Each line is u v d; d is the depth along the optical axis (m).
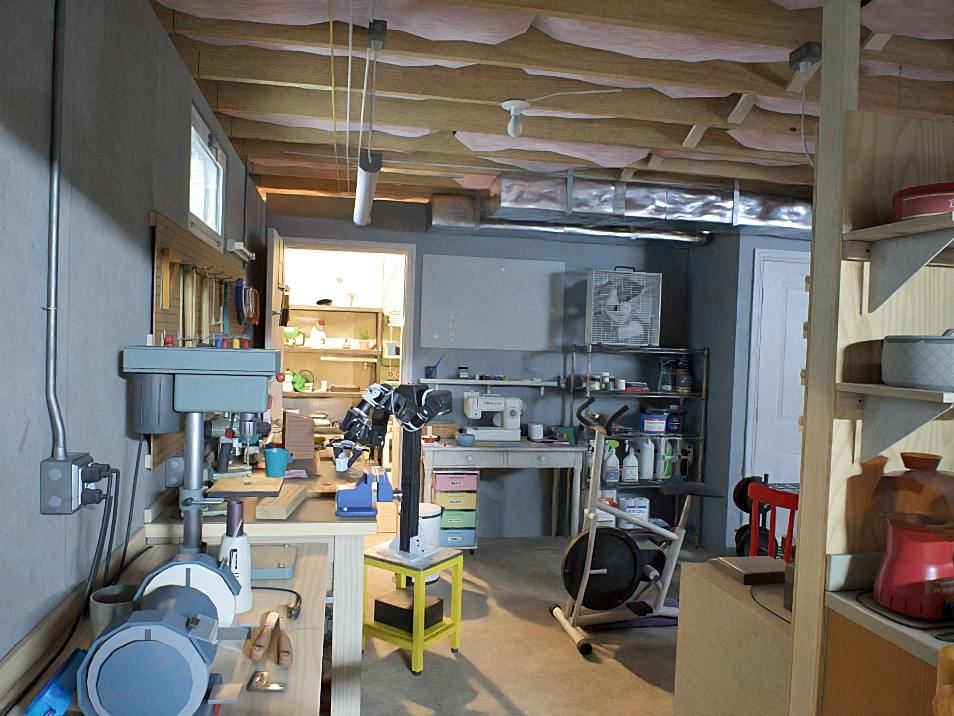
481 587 4.100
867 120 1.579
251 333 3.811
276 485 1.765
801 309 4.765
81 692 0.889
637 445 5.124
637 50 2.362
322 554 1.908
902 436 1.462
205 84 2.989
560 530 5.253
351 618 2.114
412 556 3.096
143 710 0.903
